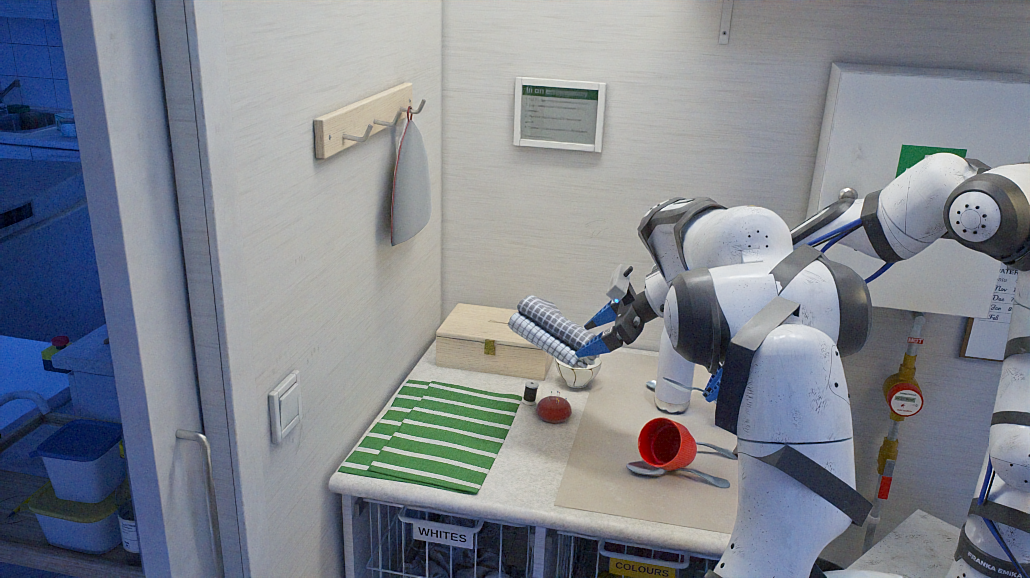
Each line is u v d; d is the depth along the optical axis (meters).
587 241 1.927
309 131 1.271
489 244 1.980
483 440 1.593
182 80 0.971
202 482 1.167
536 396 1.762
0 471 1.690
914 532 1.561
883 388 1.853
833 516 0.808
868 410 1.926
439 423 1.644
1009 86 1.497
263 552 1.255
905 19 1.631
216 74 0.995
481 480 1.476
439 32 1.812
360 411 1.611
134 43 0.928
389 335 1.722
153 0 0.951
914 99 1.537
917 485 1.965
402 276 1.758
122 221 0.942
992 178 1.142
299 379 1.312
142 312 0.995
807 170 1.769
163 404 1.057
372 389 1.661
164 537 1.097
